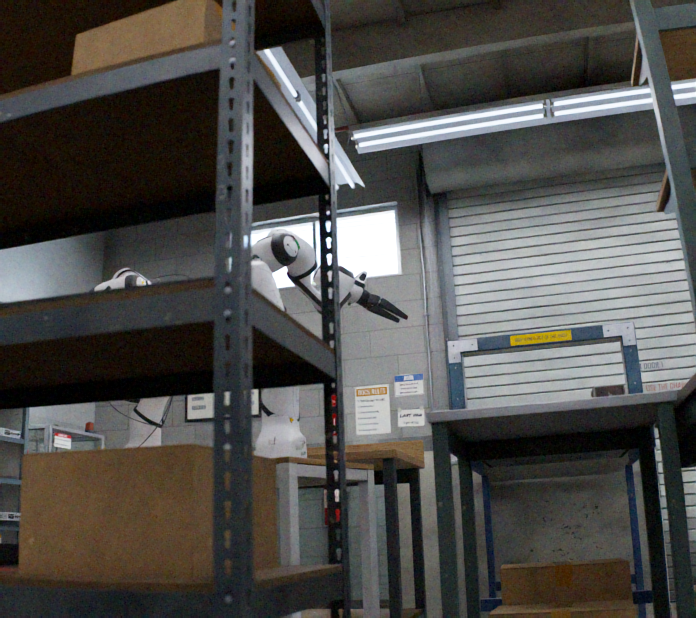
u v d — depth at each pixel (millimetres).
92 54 1387
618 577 1969
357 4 4653
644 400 1789
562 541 3140
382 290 5648
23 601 1022
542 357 5118
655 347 4921
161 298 1086
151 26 1351
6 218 1793
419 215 5699
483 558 3213
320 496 5365
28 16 1677
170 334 1303
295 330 1275
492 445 2385
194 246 6211
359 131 4625
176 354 1446
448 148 5354
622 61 5283
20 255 5346
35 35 1749
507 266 5356
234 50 1167
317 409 5544
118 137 1454
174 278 6184
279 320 1202
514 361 5165
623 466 3153
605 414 1933
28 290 5399
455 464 3350
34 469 1208
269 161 1581
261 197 1681
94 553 1128
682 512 1705
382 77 5459
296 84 4111
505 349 3720
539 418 1943
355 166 5989
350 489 5319
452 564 1823
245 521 974
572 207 5335
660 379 4857
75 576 1089
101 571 1116
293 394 2211
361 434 5401
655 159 5142
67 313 1127
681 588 1660
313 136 4674
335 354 1497
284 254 2289
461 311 5364
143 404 2527
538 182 5456
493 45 4563
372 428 5390
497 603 2357
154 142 1481
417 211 5738
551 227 5340
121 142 1473
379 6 4678
